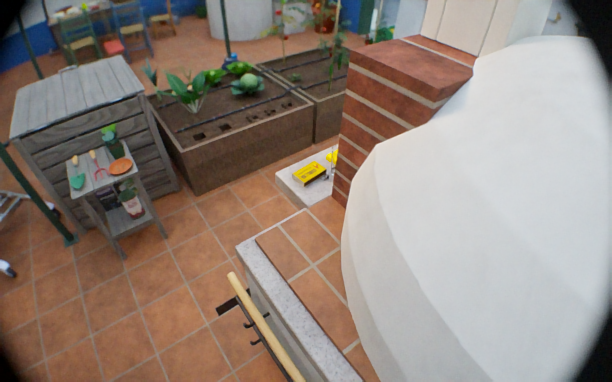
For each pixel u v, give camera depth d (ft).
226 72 9.241
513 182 1.256
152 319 5.164
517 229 1.173
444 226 1.445
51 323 4.967
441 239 1.440
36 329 4.848
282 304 2.431
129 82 5.704
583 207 1.037
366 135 2.346
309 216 3.016
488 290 1.216
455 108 1.717
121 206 6.064
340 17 16.996
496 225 1.241
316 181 3.387
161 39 16.123
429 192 1.580
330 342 2.218
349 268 2.270
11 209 6.073
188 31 17.046
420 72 1.819
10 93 12.139
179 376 4.511
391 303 1.671
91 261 5.970
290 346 2.873
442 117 1.745
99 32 17.006
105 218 6.274
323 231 2.883
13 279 5.536
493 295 1.196
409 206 1.662
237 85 8.234
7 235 6.349
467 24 2.012
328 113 8.425
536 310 1.063
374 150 2.294
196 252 6.200
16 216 6.786
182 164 6.884
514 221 1.191
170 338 4.940
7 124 10.063
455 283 1.332
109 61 6.603
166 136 7.195
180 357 4.724
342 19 16.946
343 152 2.693
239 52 14.306
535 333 1.053
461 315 1.282
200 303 5.414
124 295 5.468
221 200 7.264
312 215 3.026
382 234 1.796
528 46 1.742
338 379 2.031
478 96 1.644
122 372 4.490
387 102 2.025
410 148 1.856
